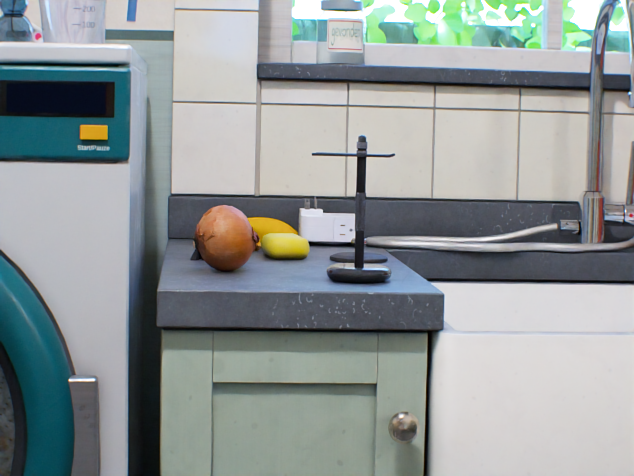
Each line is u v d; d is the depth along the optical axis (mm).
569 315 2075
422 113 2191
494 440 1589
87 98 1585
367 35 15146
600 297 2077
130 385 1687
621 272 2108
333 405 1601
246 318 1561
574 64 2375
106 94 1587
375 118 2186
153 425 2202
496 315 2065
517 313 2068
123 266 1609
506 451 1591
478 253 2087
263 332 1579
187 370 1575
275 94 2169
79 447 1594
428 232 2196
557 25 2392
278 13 2325
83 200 1599
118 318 1614
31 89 1578
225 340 1576
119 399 1622
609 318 2081
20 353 1561
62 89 1581
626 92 2217
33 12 2133
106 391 1620
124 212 1605
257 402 1593
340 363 1590
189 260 1854
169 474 1583
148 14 2149
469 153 2203
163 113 2164
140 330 2000
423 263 2081
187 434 1581
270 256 1889
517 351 1581
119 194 1602
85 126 1585
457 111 2196
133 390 1777
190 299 1554
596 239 2141
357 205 1663
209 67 2157
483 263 2088
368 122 2185
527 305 2068
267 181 2180
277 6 2324
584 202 2141
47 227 1598
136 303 1845
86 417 1592
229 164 2172
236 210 1724
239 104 2167
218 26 2153
